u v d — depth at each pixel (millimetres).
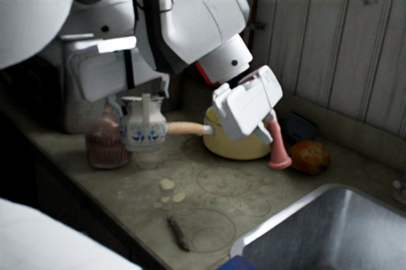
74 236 121
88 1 594
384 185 940
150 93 1104
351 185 921
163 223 711
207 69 698
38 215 126
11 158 1562
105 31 664
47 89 939
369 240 880
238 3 594
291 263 847
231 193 828
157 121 729
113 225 708
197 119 1154
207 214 752
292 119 1074
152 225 702
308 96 1184
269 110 749
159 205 758
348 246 919
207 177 873
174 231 695
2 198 1591
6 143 1535
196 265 628
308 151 935
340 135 1111
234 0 591
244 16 609
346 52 1073
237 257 608
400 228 828
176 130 870
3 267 93
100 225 813
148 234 679
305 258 897
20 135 962
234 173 903
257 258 730
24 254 99
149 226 699
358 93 1073
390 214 839
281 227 767
